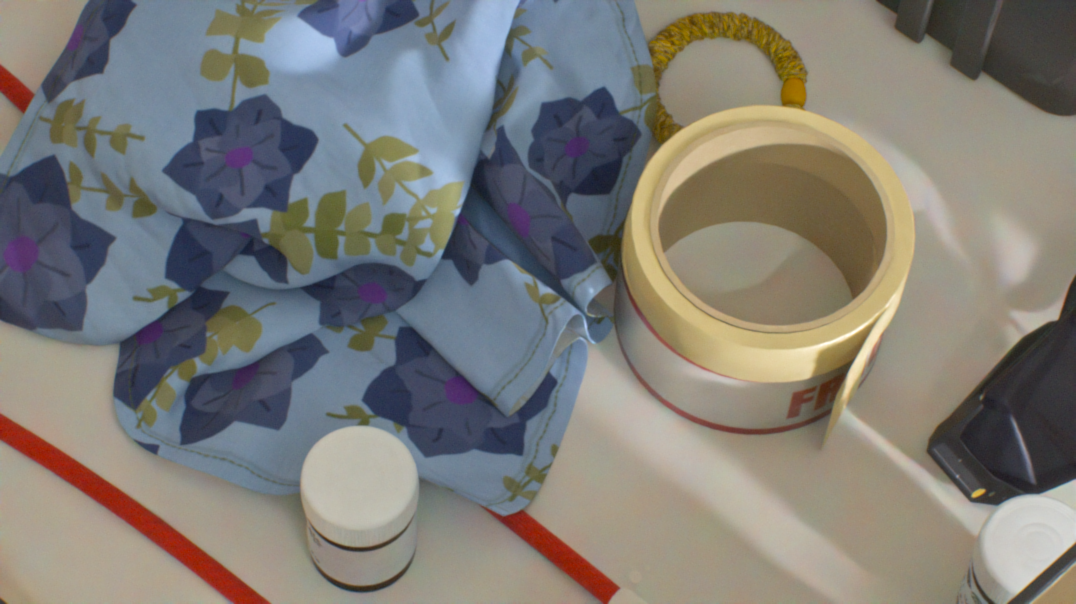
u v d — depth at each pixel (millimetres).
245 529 1052
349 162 1049
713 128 1049
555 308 1055
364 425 1063
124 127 1060
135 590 1040
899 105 1140
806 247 1111
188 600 1039
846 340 1017
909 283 1105
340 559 1015
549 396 1078
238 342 1060
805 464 1071
